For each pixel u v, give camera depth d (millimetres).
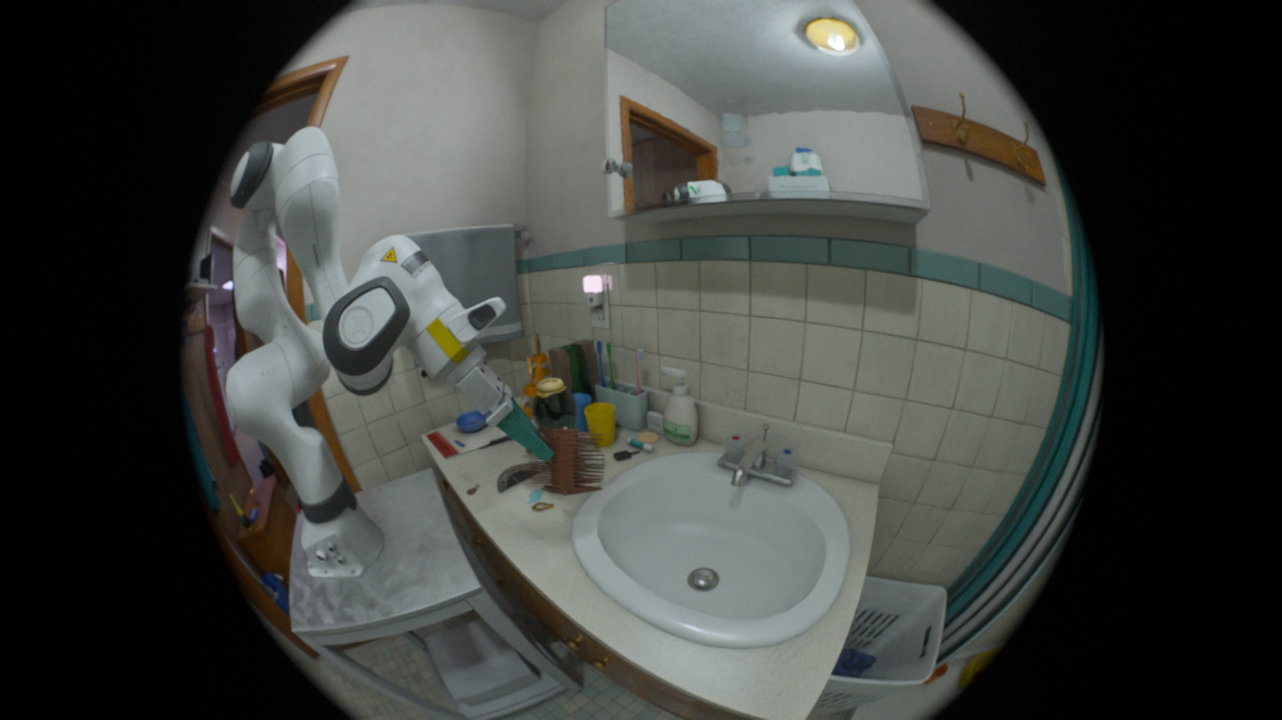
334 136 321
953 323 312
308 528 203
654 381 771
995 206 180
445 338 289
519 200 909
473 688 355
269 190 102
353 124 356
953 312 308
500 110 733
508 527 435
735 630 242
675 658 222
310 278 213
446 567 331
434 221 700
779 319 538
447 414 837
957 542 307
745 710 134
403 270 257
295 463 198
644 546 537
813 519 399
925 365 366
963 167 203
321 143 136
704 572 458
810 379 523
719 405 656
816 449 522
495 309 319
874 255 385
